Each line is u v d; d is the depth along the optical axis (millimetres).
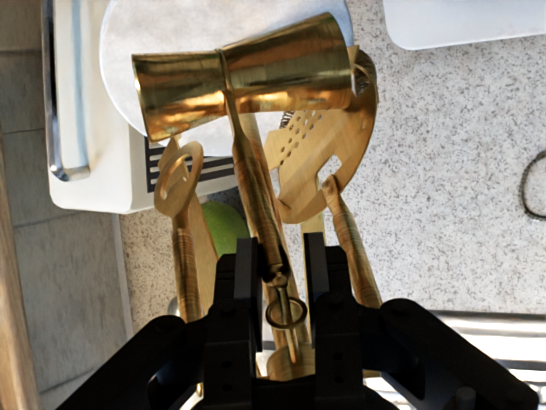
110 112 571
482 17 546
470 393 199
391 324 226
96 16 565
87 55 575
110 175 580
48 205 710
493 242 587
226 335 228
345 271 260
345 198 647
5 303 636
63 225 725
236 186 701
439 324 224
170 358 228
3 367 648
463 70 579
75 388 733
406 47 580
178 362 233
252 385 212
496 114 571
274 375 275
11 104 673
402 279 632
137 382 216
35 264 696
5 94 667
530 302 579
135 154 572
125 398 213
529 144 561
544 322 571
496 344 595
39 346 697
